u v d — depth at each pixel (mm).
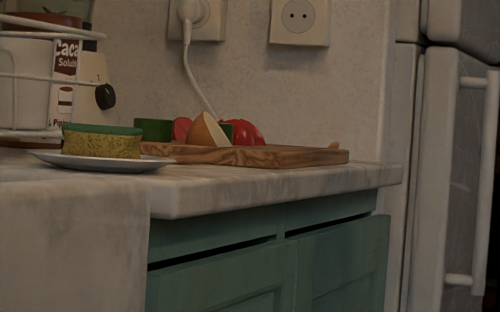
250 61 1874
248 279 1187
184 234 1071
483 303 4690
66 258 812
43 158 998
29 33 1317
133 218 914
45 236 781
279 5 1822
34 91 1230
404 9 1891
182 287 1018
